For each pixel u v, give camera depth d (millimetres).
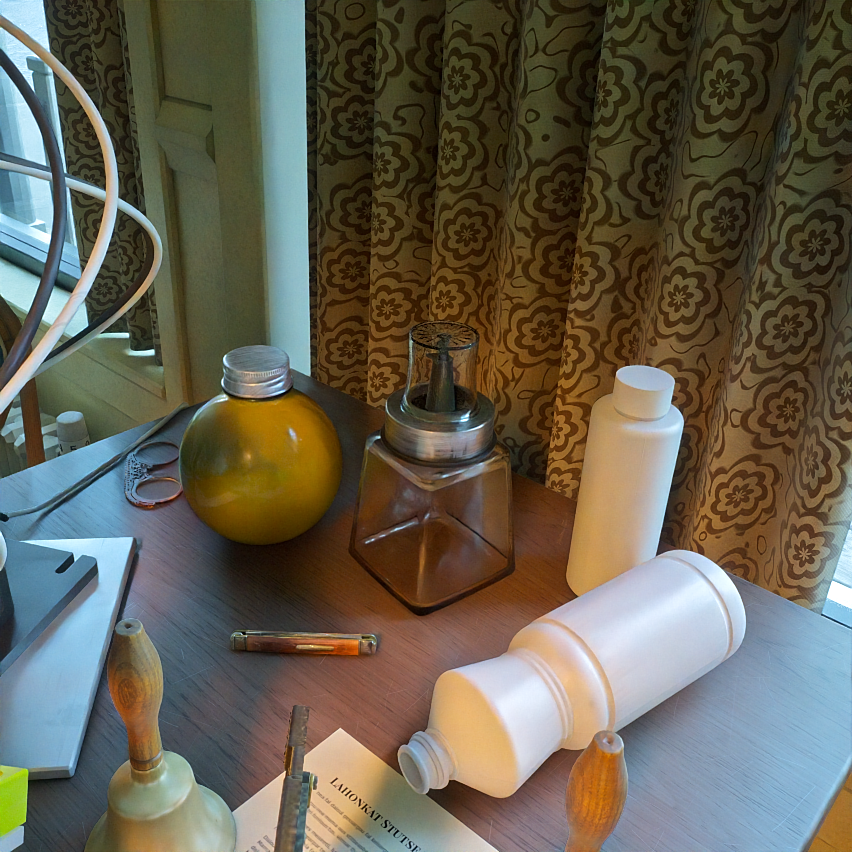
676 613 560
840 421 689
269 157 1038
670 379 618
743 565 860
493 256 942
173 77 1080
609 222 810
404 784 531
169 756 474
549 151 825
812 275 716
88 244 1432
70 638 613
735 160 720
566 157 835
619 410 621
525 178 834
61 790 517
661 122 777
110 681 418
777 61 686
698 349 802
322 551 731
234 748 550
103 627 624
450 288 953
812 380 748
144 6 1050
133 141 1236
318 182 1002
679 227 747
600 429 622
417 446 625
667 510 887
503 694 498
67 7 1266
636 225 822
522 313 900
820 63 628
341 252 1045
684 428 842
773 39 678
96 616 634
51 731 541
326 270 1050
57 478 811
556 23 770
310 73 1000
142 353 1458
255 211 1055
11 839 314
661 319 788
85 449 859
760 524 834
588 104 816
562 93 802
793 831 514
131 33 1098
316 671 611
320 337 1090
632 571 598
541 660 526
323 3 910
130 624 415
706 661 570
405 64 883
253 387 669
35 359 324
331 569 711
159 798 450
